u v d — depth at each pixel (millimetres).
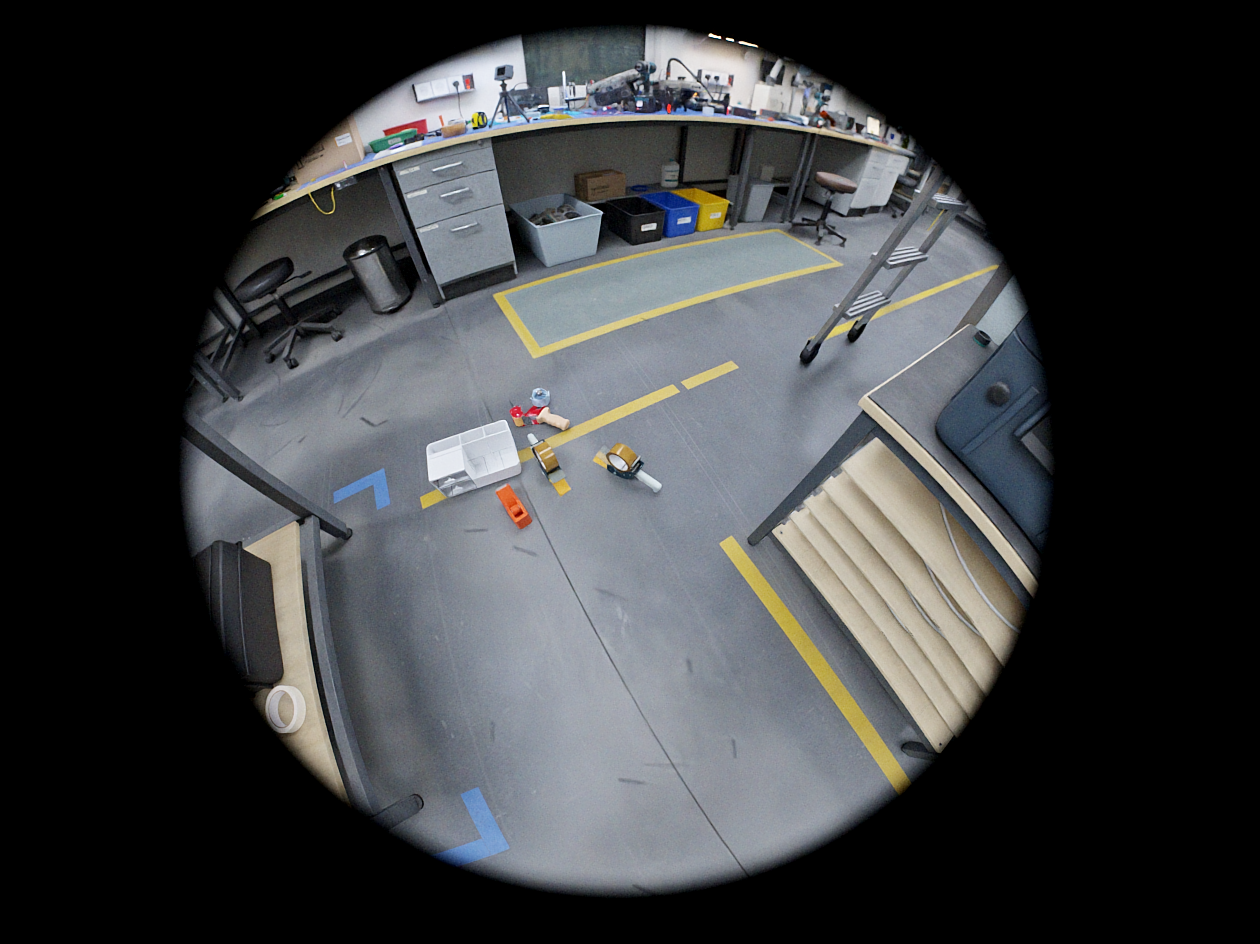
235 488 1005
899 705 563
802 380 1286
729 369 1314
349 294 1791
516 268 1693
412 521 953
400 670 721
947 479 349
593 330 1452
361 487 1016
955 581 417
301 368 1394
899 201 3527
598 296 1615
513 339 1430
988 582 409
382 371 1341
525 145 1721
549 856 506
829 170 2469
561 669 743
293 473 1046
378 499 992
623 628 797
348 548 897
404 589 839
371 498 994
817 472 576
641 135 1975
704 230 2141
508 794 581
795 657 743
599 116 1227
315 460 1079
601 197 1990
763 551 902
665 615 814
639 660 755
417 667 729
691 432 1135
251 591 548
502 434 998
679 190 2164
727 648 765
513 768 615
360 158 1007
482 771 606
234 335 1347
